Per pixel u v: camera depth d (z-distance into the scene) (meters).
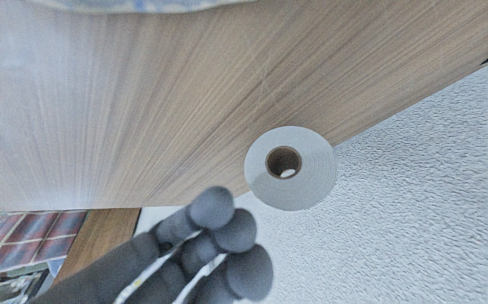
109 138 0.064
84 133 0.058
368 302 0.119
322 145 0.069
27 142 0.054
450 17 0.057
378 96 0.097
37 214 0.988
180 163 0.101
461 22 0.061
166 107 0.059
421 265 0.106
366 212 0.143
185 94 0.056
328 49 0.056
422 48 0.069
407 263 0.112
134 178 0.101
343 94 0.084
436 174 0.118
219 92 0.060
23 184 0.074
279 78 0.062
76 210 1.148
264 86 0.064
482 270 0.088
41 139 0.054
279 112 0.083
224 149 0.102
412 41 0.063
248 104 0.071
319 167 0.065
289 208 0.063
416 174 0.126
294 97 0.075
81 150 0.065
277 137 0.089
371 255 0.129
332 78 0.070
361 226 0.142
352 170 0.166
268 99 0.071
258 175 0.082
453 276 0.095
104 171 0.084
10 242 0.841
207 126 0.076
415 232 0.115
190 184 0.142
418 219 0.116
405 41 0.062
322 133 0.125
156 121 0.064
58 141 0.057
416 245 0.112
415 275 0.107
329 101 0.087
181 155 0.093
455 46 0.074
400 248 0.117
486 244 0.090
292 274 0.171
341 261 0.143
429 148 0.126
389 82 0.086
